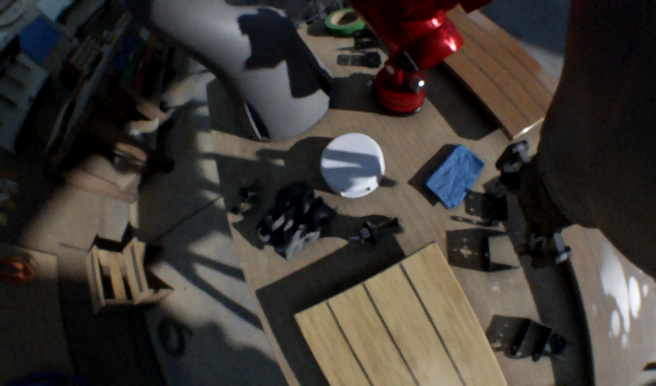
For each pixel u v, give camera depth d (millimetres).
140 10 157
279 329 359
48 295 561
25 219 549
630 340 132
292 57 348
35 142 696
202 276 1239
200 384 1029
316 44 540
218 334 1110
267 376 985
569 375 195
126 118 1781
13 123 466
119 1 1768
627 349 129
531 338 253
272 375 982
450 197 350
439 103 413
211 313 1157
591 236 237
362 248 370
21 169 559
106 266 1129
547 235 167
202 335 1128
